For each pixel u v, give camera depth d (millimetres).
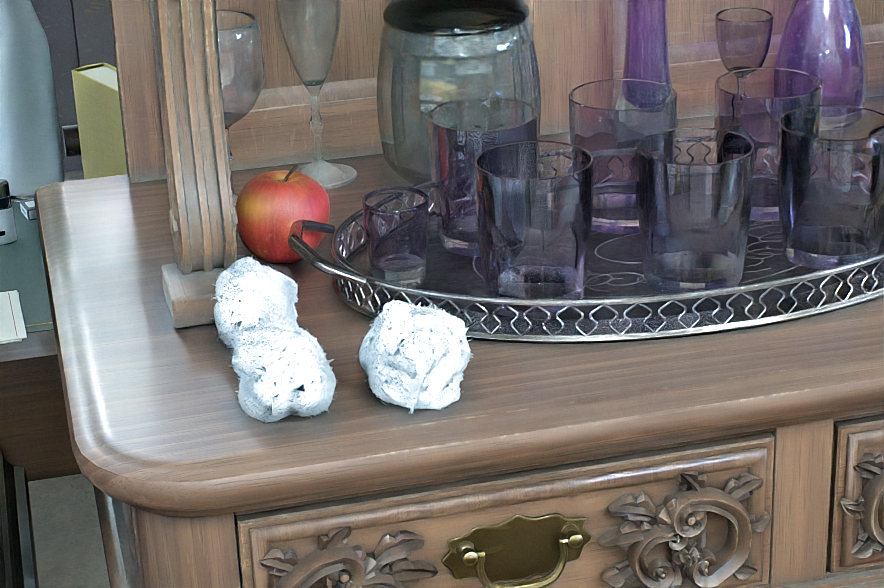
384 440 1062
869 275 1247
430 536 1110
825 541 1191
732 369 1128
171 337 1202
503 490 1109
